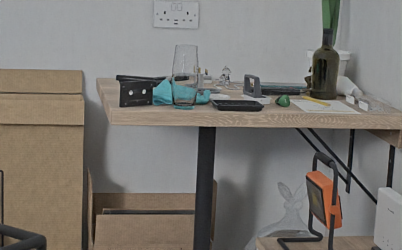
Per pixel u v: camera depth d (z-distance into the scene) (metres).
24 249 0.628
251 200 3.079
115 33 2.898
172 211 2.714
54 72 2.863
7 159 2.736
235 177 3.055
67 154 2.765
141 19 2.904
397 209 2.163
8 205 2.762
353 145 2.877
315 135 2.500
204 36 2.949
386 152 2.604
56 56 2.879
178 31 2.932
